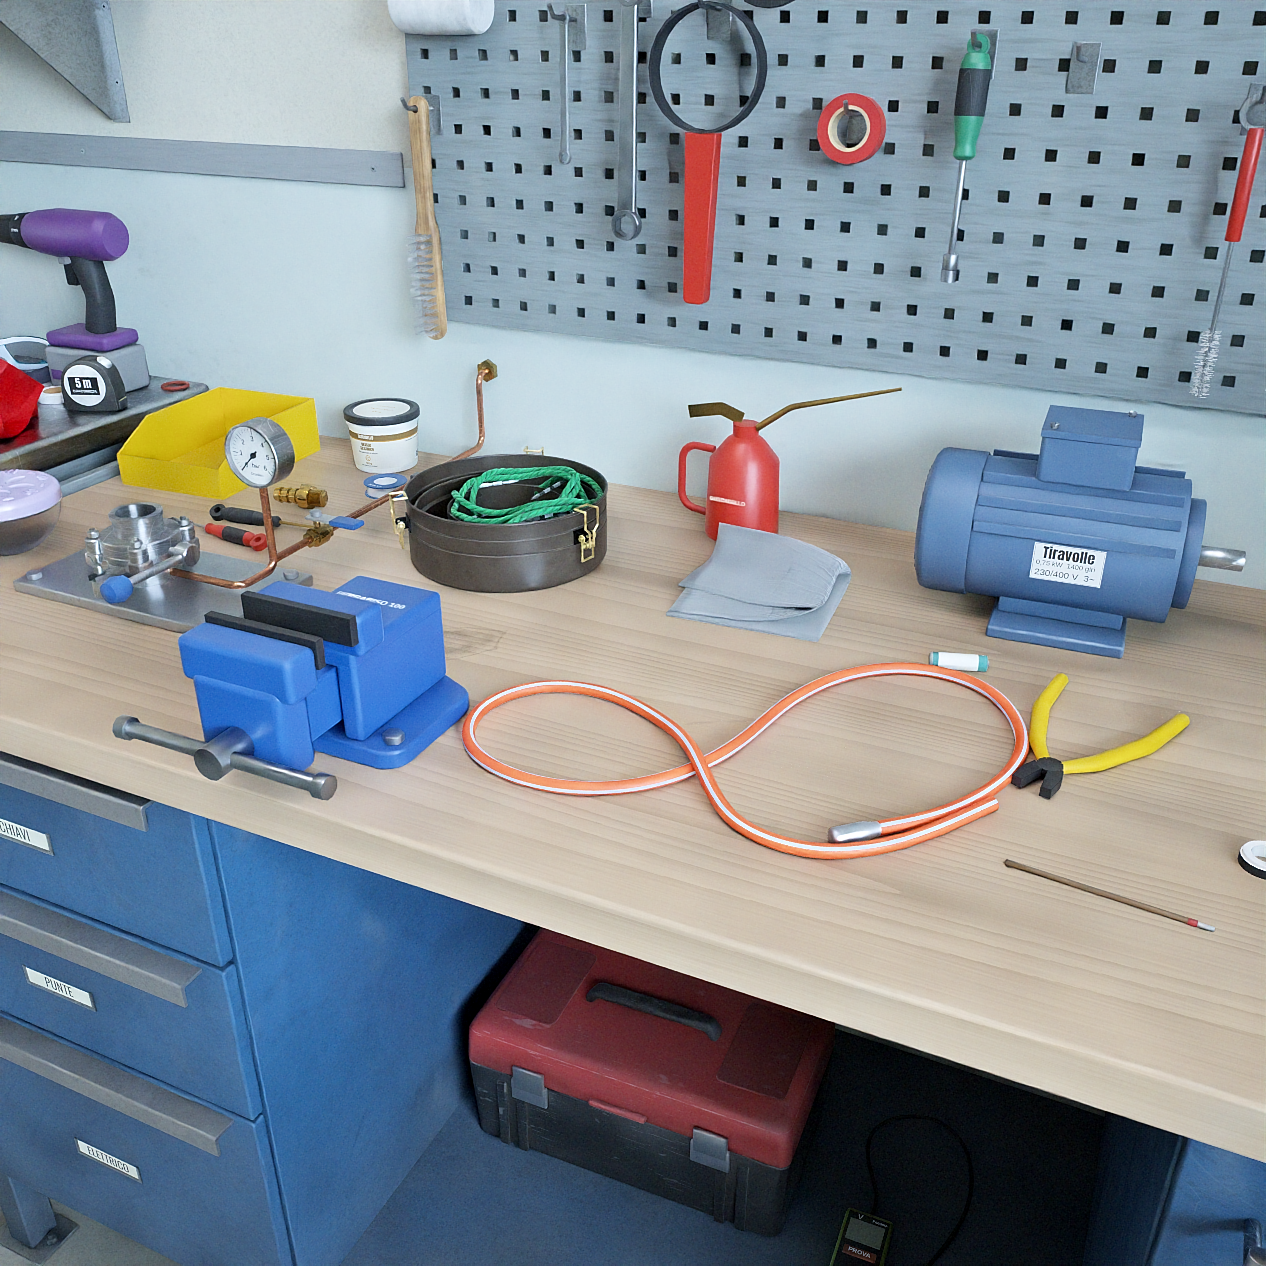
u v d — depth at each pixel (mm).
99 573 1153
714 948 759
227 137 1521
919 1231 1377
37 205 1704
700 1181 1369
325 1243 1300
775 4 1131
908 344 1266
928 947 747
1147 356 1157
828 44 1162
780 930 761
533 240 1380
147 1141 1247
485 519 1213
